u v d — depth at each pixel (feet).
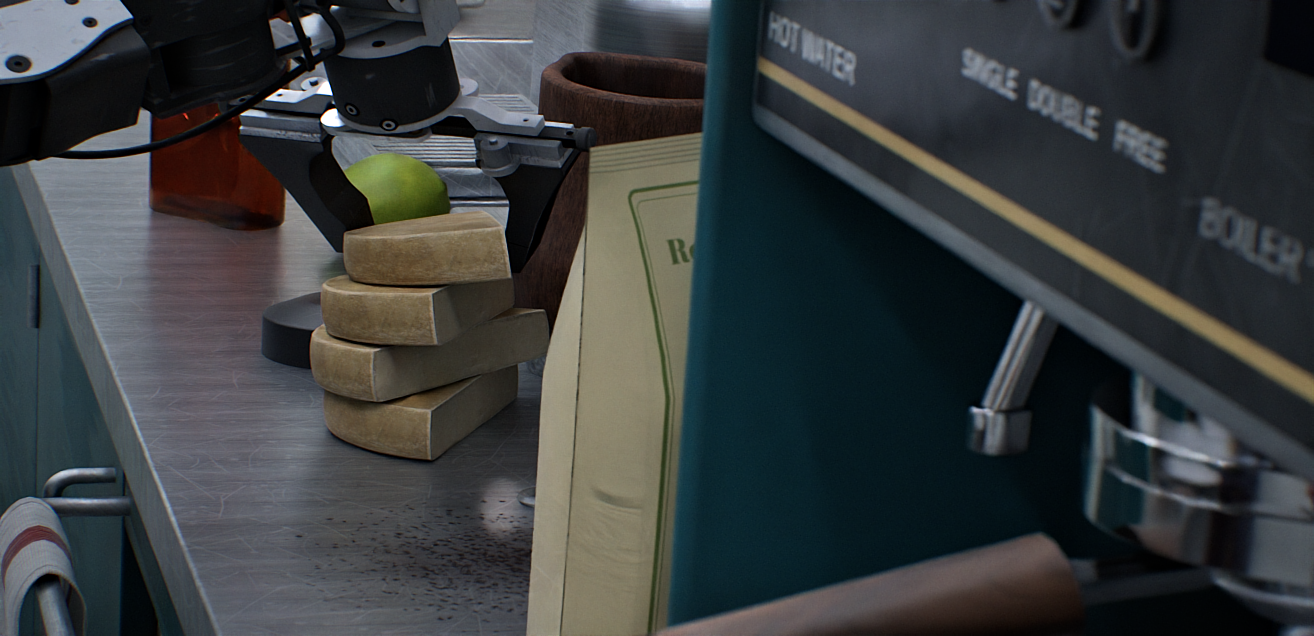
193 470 5.184
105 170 7.429
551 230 5.716
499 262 5.227
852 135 2.917
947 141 2.684
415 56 5.157
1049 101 2.471
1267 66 2.114
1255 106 2.131
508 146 5.239
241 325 6.102
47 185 7.241
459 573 4.746
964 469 3.394
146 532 5.732
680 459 3.343
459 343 5.431
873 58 2.860
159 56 4.901
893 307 3.326
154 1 4.838
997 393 3.110
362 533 4.909
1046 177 2.478
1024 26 2.519
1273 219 2.107
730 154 3.244
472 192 7.132
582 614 4.226
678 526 3.358
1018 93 2.532
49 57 4.750
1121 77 2.340
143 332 6.018
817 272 3.299
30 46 4.754
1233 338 2.166
